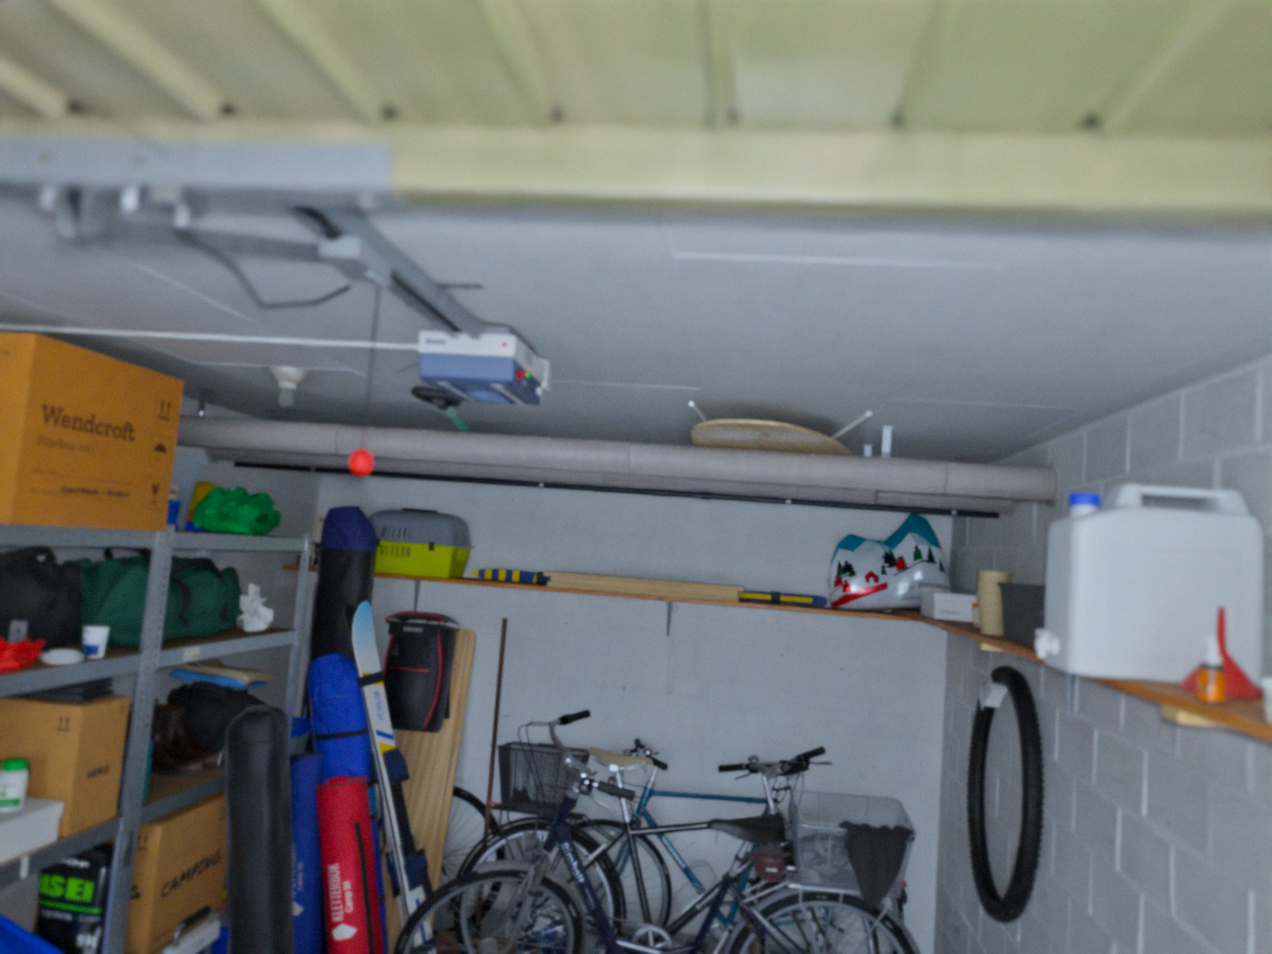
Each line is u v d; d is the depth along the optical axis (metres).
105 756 2.489
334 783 3.493
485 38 0.625
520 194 0.756
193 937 2.750
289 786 3.087
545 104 0.695
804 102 0.681
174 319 2.124
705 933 3.287
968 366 1.987
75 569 2.554
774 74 0.644
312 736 3.767
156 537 2.613
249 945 2.930
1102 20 0.553
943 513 3.447
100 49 0.680
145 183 0.787
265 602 4.143
